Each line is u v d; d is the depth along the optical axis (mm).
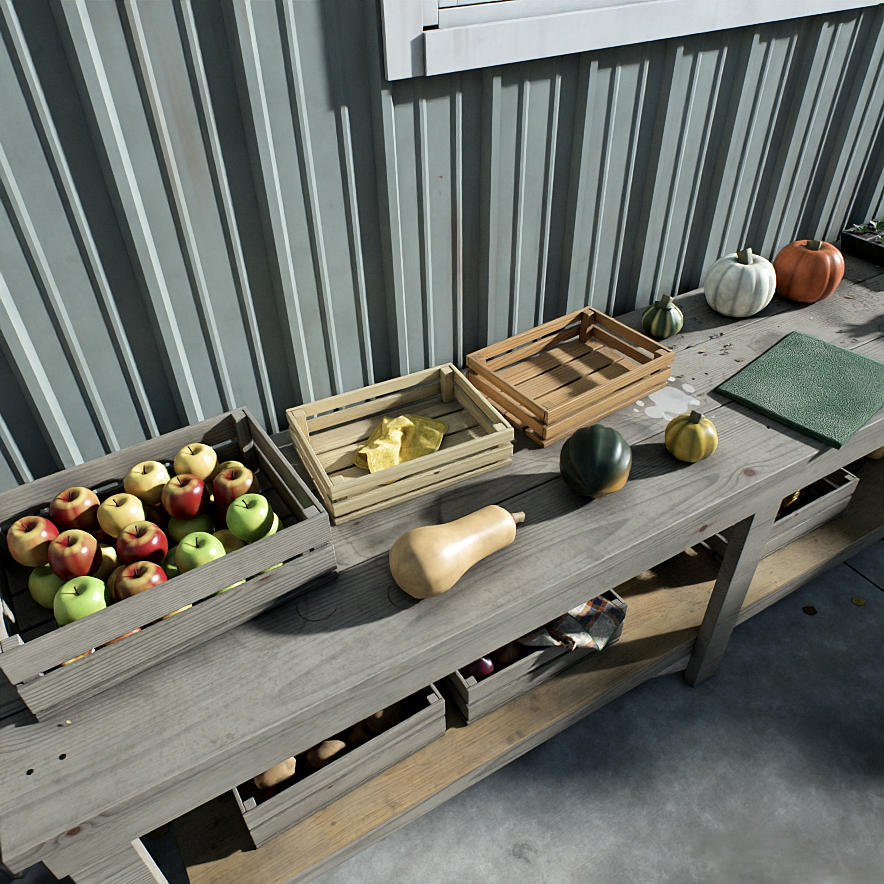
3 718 1002
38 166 1053
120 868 1074
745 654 2048
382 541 1242
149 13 1021
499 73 1324
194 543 1062
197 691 1025
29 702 959
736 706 1924
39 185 1067
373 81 1226
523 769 1804
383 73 1216
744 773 1784
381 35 1180
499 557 1209
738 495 1329
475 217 1492
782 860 1629
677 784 1767
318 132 1233
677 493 1320
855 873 1605
